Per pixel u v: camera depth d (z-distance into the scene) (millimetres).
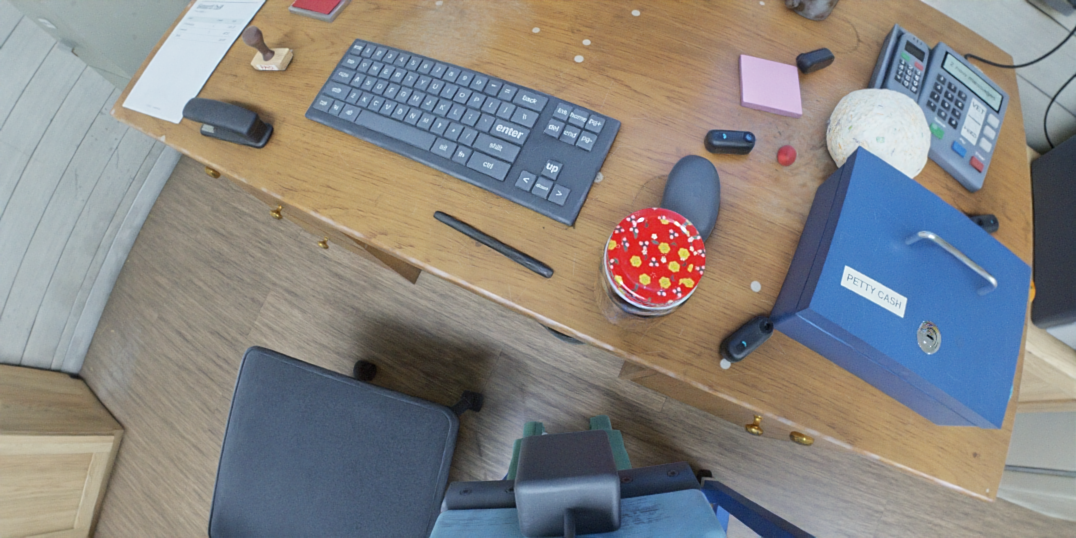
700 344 408
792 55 489
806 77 479
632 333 417
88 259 1236
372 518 659
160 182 1449
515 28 533
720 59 494
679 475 150
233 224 1379
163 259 1379
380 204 479
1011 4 431
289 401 723
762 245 427
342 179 494
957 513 898
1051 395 569
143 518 1116
